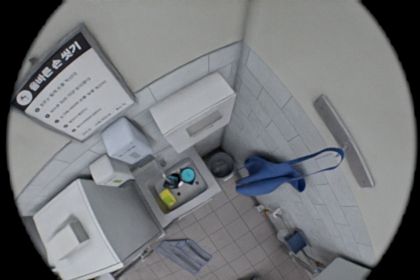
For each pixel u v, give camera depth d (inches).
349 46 8.63
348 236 19.24
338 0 6.76
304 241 38.65
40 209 23.06
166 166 42.25
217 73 24.17
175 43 15.41
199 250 66.68
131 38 11.90
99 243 20.68
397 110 7.17
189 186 46.13
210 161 66.70
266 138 31.75
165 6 10.85
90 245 20.46
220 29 16.75
